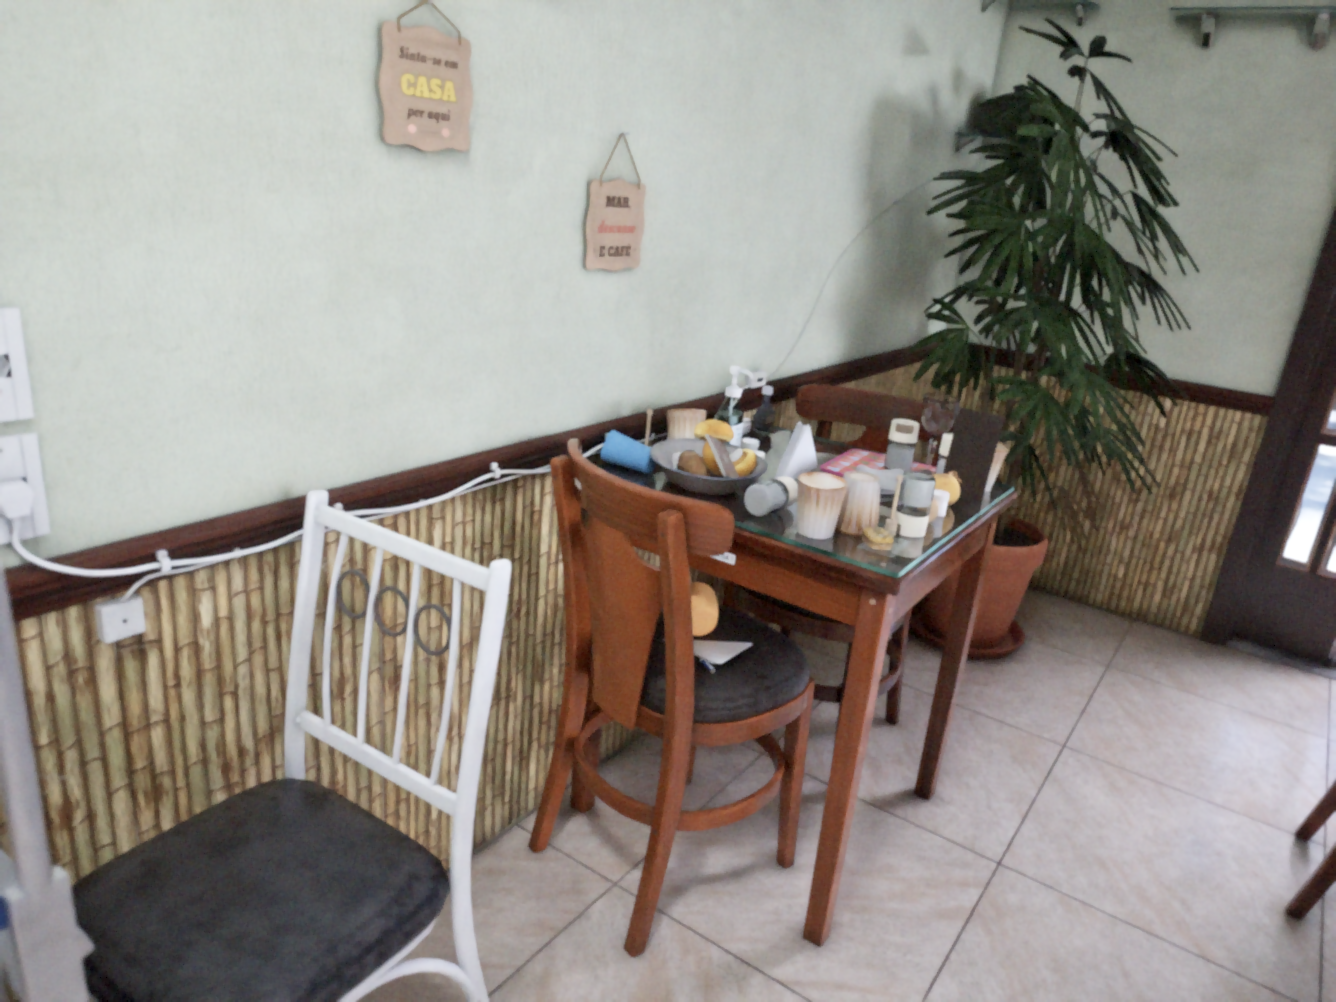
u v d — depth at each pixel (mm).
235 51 1110
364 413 1406
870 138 2565
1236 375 3019
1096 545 3382
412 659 1625
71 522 1099
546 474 1792
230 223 1160
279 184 1199
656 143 1806
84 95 994
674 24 1757
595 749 2036
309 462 1348
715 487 1733
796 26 2106
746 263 2201
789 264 2375
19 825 682
